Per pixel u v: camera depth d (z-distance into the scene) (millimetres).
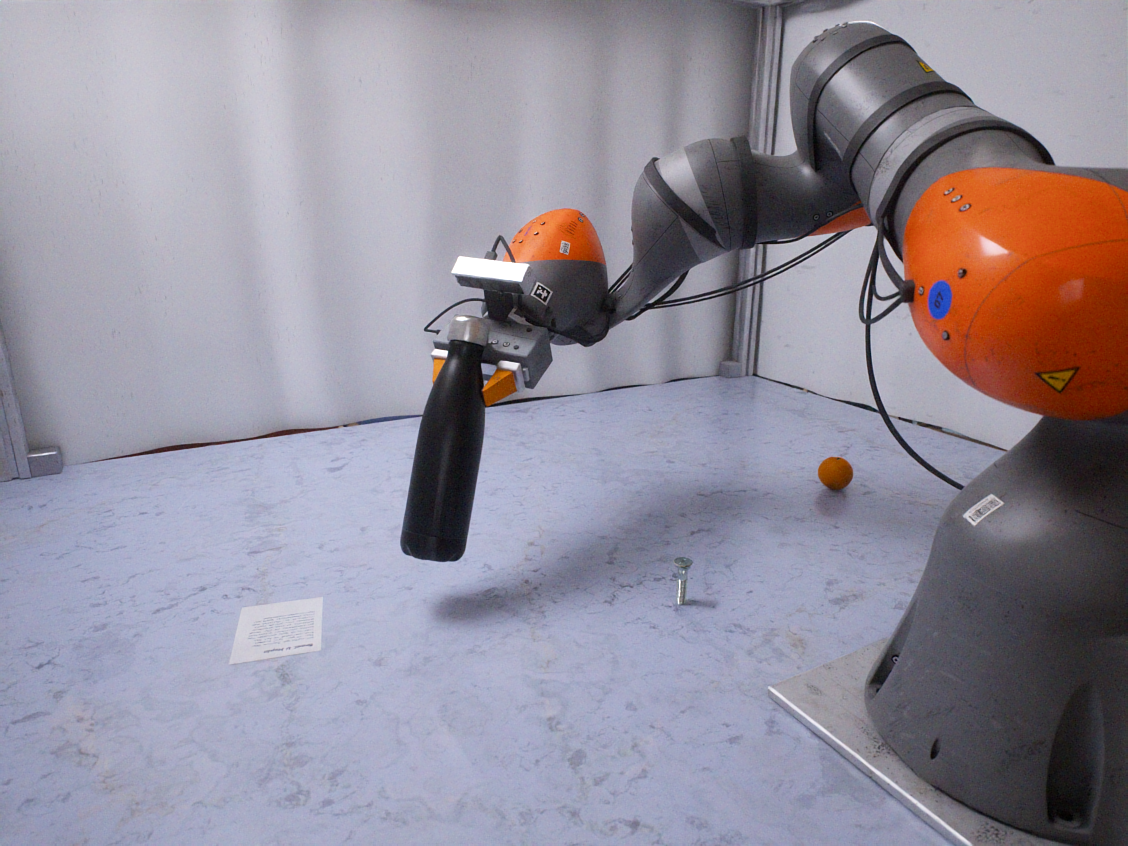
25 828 531
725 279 1825
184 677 697
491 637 764
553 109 1490
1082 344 443
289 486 1147
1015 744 527
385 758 600
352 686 686
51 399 1189
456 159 1427
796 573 900
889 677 623
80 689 678
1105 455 526
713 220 853
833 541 985
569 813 549
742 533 1005
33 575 876
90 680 691
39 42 1085
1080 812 526
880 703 624
